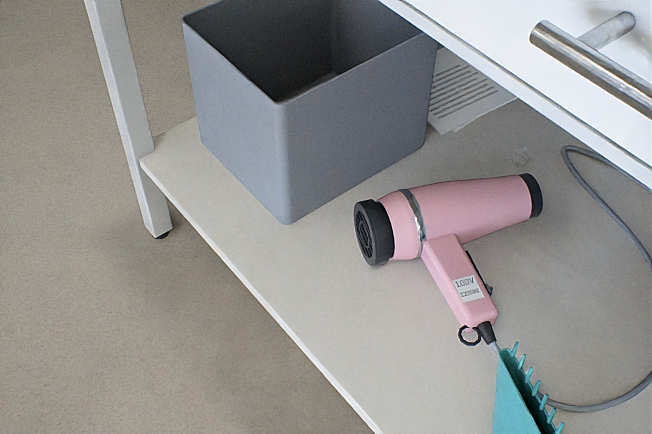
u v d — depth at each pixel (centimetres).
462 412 79.4
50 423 97.6
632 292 89.3
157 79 141.6
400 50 87.6
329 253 92.9
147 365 103.0
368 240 88.1
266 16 98.9
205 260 114.5
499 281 90.2
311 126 85.7
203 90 94.7
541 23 34.4
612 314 87.3
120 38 89.6
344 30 107.2
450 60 116.0
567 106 41.0
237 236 94.6
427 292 89.2
